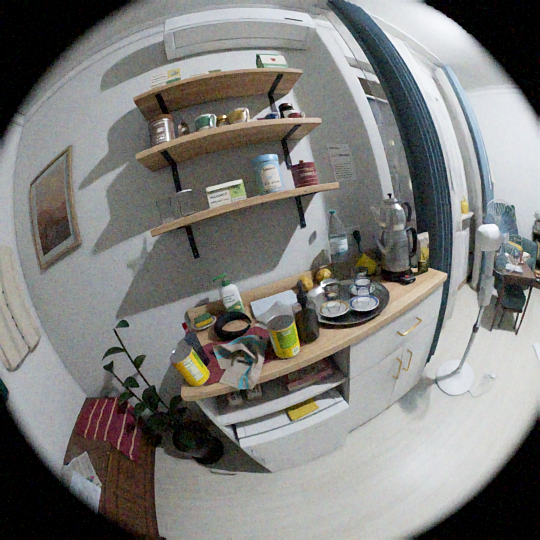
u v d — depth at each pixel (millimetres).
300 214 888
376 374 659
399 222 670
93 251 646
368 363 616
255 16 345
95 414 558
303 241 929
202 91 536
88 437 377
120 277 719
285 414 638
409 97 523
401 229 684
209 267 836
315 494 479
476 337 968
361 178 939
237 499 482
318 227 934
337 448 745
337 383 622
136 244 715
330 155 860
